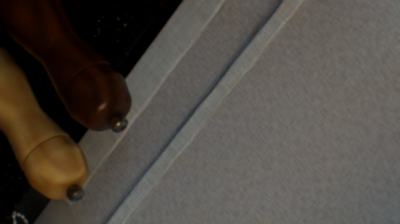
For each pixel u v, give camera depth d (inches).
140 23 31.72
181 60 31.45
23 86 30.94
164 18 31.94
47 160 29.15
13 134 30.11
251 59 29.36
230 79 29.84
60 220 36.85
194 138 30.89
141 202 32.23
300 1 28.29
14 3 28.98
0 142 35.97
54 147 29.37
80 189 29.48
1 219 36.02
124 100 27.74
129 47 32.04
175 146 31.21
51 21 28.75
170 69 31.60
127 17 32.06
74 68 27.76
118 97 27.53
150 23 31.59
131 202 32.40
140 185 32.14
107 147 33.34
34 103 30.81
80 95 27.40
